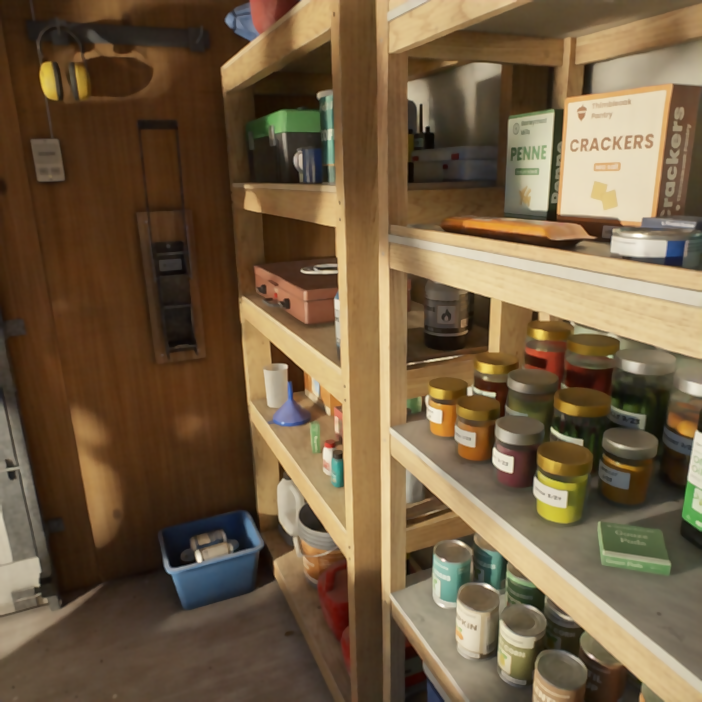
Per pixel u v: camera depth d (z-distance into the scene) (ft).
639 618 2.053
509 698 3.196
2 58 5.269
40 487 6.400
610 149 2.643
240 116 5.952
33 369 6.060
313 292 4.890
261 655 5.871
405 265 3.188
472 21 2.416
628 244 1.935
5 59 5.280
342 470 4.843
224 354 6.830
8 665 5.807
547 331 3.589
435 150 4.261
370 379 3.885
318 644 5.567
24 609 6.532
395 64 3.062
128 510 6.867
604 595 2.169
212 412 6.959
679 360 3.300
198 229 6.345
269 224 6.636
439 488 3.184
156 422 6.723
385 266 3.390
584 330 3.934
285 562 6.762
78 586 6.869
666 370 2.956
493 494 2.867
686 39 2.839
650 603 2.122
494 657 3.470
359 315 3.728
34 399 6.140
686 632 1.984
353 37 3.255
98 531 6.790
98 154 5.778
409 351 4.276
